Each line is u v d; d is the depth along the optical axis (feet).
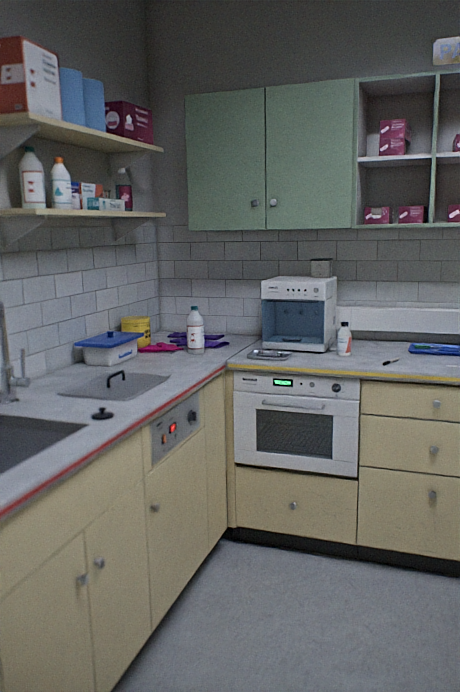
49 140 7.698
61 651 5.023
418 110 8.867
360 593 7.899
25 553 4.510
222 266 10.385
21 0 7.090
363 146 8.856
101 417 5.929
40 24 7.439
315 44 9.192
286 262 9.988
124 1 9.313
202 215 9.150
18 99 6.279
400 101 8.925
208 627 7.284
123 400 6.573
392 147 8.230
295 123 8.415
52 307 7.900
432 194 8.061
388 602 7.699
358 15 8.910
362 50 8.986
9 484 4.459
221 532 8.808
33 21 7.312
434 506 7.930
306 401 8.186
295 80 9.395
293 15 9.216
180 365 8.221
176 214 10.515
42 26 7.477
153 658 6.777
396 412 7.852
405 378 7.672
